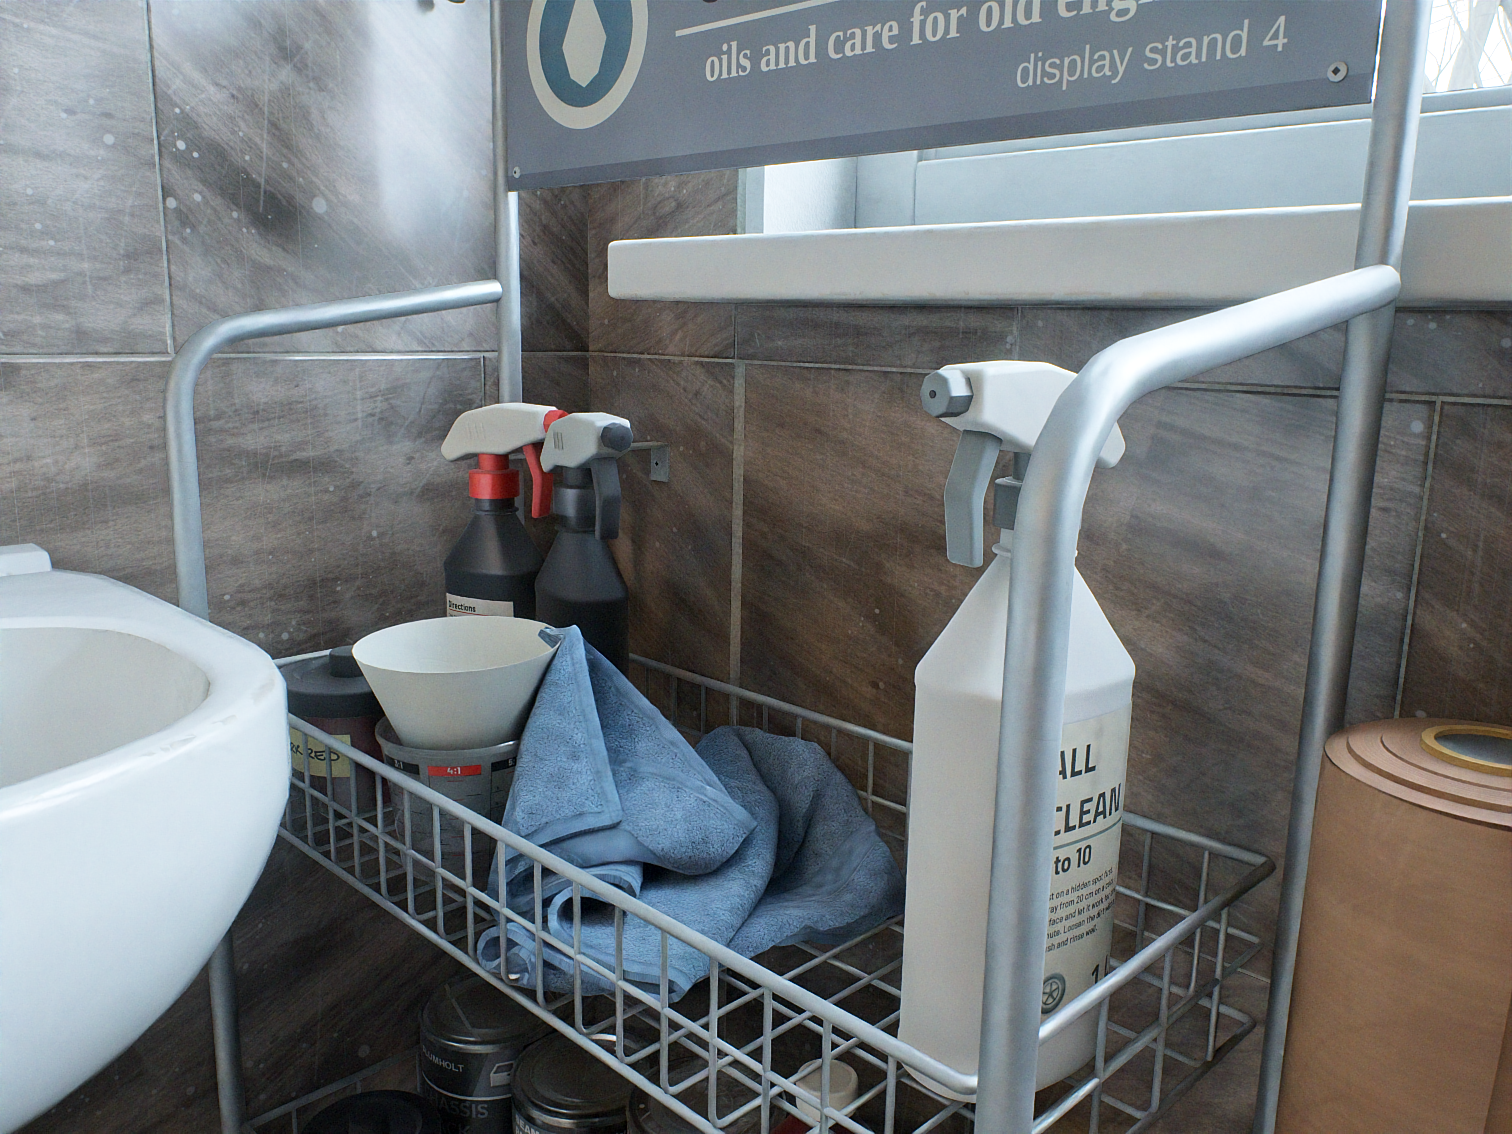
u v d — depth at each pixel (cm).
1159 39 52.8
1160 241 56.7
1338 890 43.2
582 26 79.9
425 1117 84.9
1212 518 70.2
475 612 83.1
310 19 87.2
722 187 94.5
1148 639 74.0
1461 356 60.1
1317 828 44.8
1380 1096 42.1
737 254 76.3
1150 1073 78.0
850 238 69.8
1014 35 57.8
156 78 80.7
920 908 48.4
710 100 72.5
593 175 81.1
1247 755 70.6
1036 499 32.1
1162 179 81.4
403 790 61.2
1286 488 67.0
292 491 91.8
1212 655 71.3
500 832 54.9
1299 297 41.1
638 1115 72.9
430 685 61.8
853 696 91.9
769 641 97.6
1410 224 49.2
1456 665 62.1
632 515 107.8
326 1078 102.0
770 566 96.4
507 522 82.9
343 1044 102.6
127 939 46.2
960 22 59.7
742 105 70.8
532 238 103.2
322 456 93.0
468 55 96.4
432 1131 83.6
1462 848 39.0
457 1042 86.5
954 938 47.3
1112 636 48.2
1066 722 46.0
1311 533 66.3
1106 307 73.2
